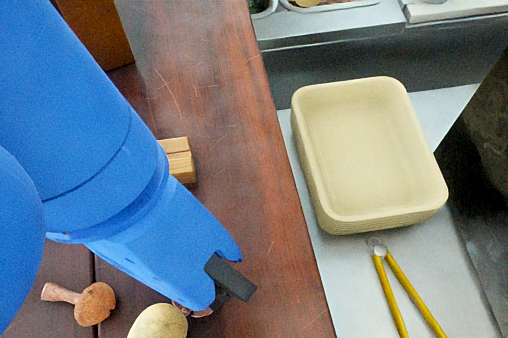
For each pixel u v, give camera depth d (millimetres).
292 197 458
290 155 774
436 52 838
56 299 403
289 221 447
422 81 915
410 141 693
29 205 120
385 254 671
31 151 181
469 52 853
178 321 369
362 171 696
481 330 647
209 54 539
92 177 206
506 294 606
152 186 243
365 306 664
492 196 595
